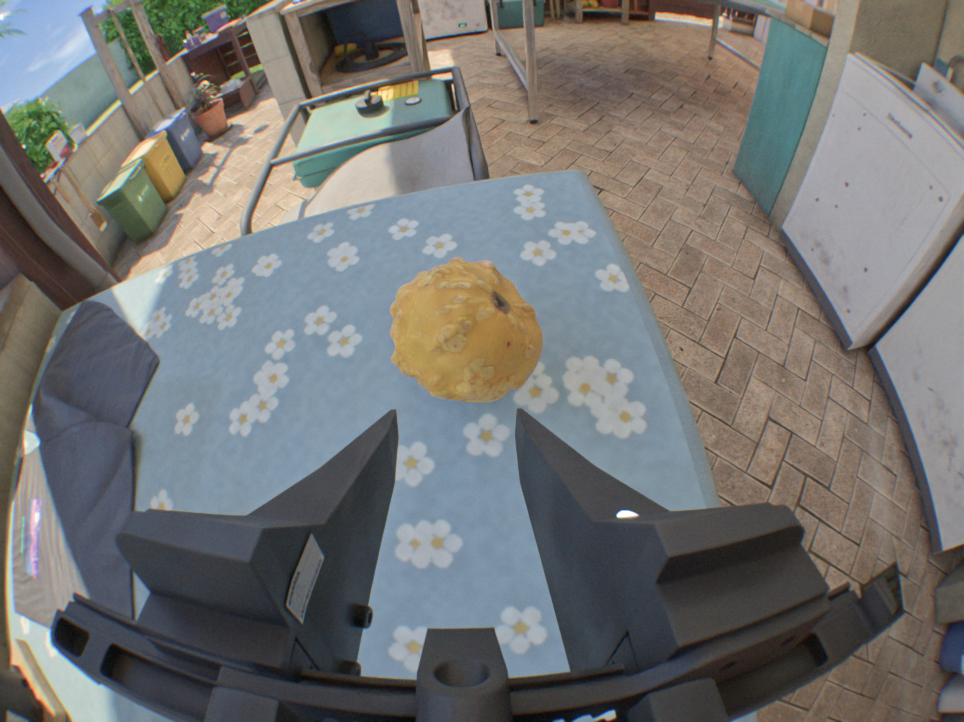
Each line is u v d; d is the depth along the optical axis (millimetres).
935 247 608
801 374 1086
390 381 221
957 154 403
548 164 1724
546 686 52
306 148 950
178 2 6516
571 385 209
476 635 50
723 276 1315
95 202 1680
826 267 1105
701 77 2286
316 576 62
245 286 275
